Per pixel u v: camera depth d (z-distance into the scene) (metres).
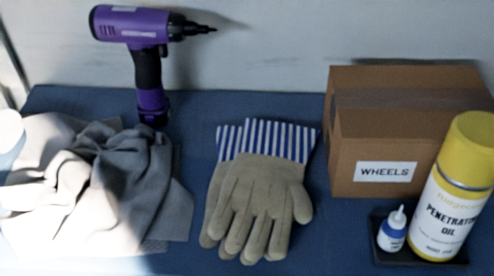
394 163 0.601
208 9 0.739
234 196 0.628
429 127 0.584
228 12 0.741
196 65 0.818
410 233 0.582
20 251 0.585
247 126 0.733
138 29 0.634
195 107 0.801
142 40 0.647
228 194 0.632
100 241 0.593
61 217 0.630
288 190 0.634
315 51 0.784
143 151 0.668
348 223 0.623
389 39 0.760
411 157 0.593
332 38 0.764
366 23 0.742
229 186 0.640
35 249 0.592
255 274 0.569
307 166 0.699
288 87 0.842
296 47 0.781
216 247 0.597
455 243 0.541
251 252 0.562
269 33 0.764
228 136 0.738
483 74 0.799
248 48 0.787
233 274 0.569
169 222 0.622
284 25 0.752
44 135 0.738
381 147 0.581
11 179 0.676
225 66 0.816
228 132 0.744
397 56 0.782
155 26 0.631
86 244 0.591
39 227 0.618
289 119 0.777
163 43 0.657
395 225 0.554
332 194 0.650
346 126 0.587
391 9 0.722
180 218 0.627
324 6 0.725
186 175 0.687
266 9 0.734
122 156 0.661
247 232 0.586
